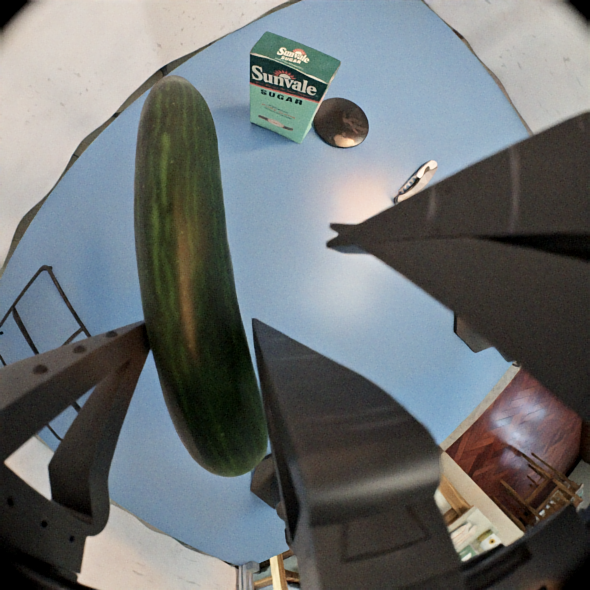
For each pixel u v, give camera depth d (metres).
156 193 0.082
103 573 0.254
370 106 0.399
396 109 0.406
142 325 0.089
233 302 0.096
